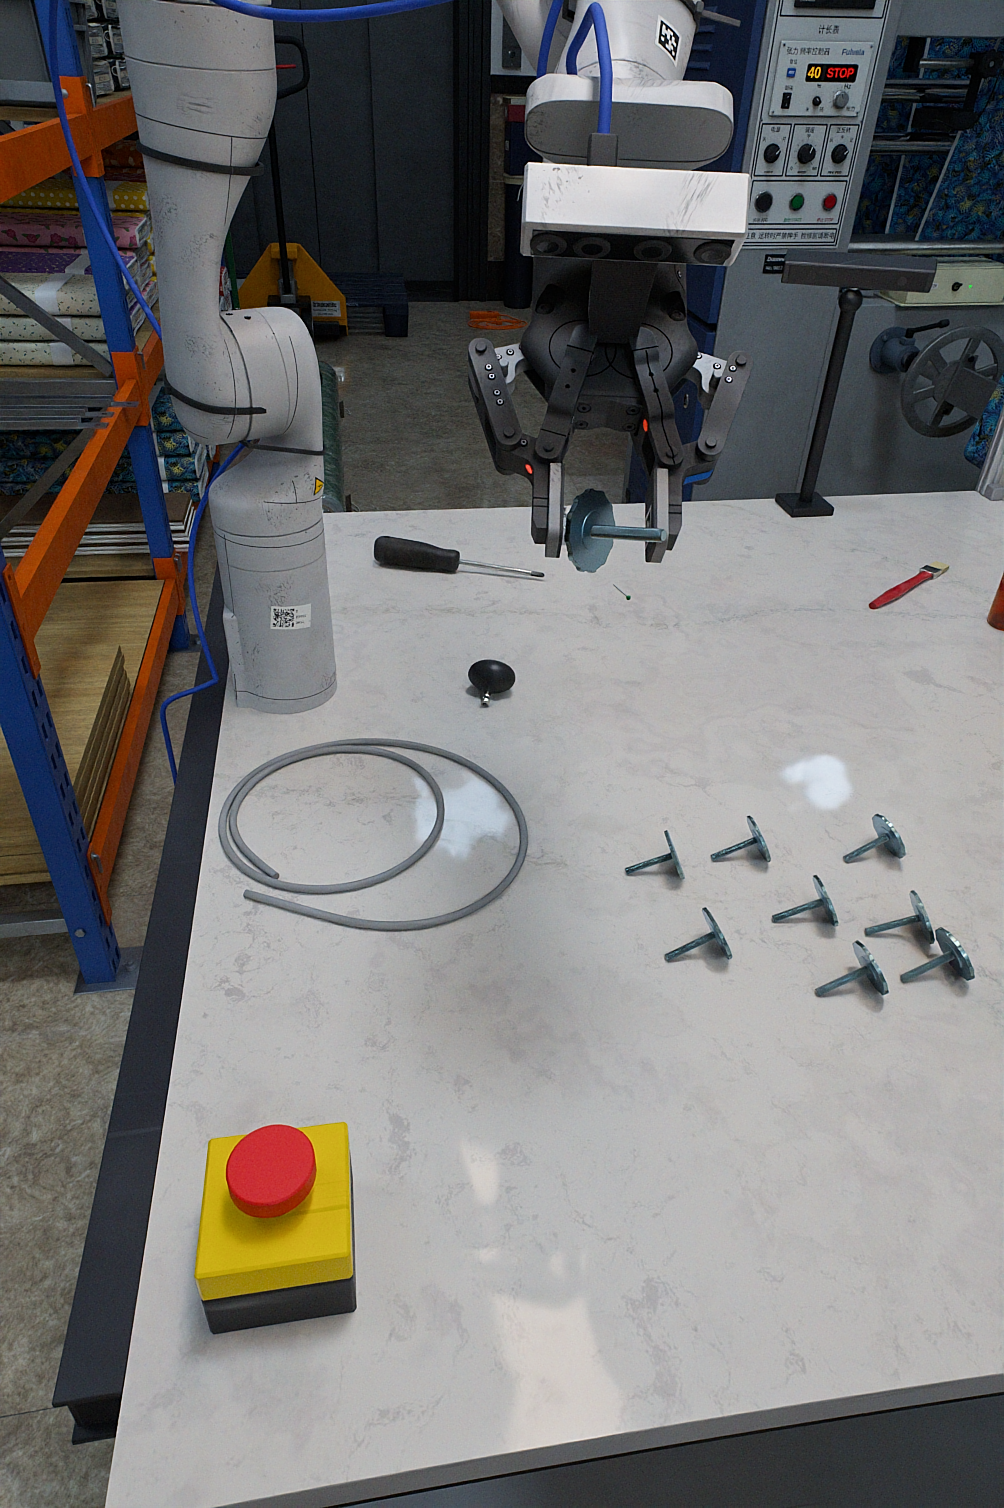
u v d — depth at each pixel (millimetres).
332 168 5638
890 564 1196
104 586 2256
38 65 1803
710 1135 554
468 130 5355
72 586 2250
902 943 680
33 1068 1424
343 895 702
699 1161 541
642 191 388
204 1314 470
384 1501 827
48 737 1301
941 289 2171
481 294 5823
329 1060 587
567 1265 493
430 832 761
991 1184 537
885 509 1343
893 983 650
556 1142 548
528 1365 456
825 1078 588
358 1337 464
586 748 860
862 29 1885
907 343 2173
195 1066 582
